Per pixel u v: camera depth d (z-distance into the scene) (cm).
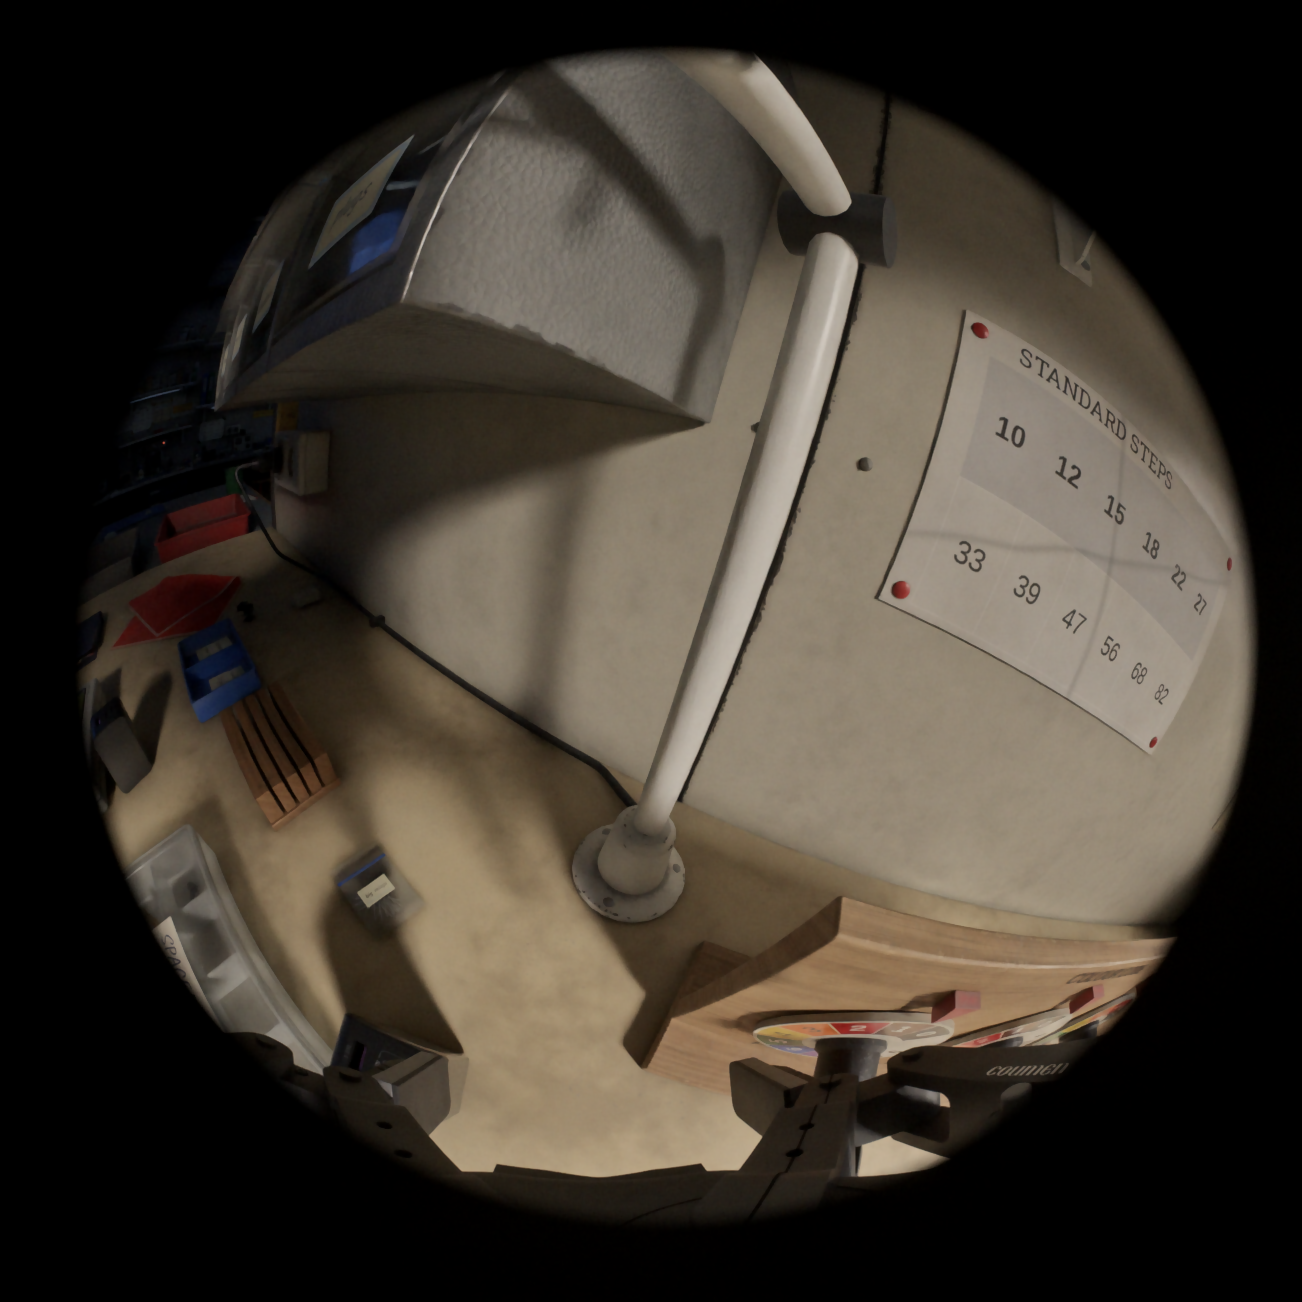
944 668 16.6
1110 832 13.2
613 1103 8.0
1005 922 17.6
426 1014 9.3
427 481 25.5
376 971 9.9
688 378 12.5
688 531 19.5
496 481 23.0
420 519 27.2
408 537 28.6
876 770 20.0
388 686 27.1
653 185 5.1
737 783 24.2
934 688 17.2
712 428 17.1
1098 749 13.1
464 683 29.4
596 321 7.0
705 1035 11.3
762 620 19.7
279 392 11.8
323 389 14.4
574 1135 6.0
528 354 7.3
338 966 9.0
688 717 13.4
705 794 25.6
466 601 28.0
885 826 21.1
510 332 5.3
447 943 13.0
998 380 10.5
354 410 26.8
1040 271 6.1
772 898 20.2
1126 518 9.1
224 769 13.3
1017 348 9.2
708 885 20.5
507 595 26.0
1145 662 10.2
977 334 9.9
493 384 15.0
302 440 26.4
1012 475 12.0
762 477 9.7
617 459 19.5
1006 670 15.1
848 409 14.4
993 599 14.4
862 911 6.4
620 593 22.4
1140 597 9.7
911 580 15.9
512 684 29.1
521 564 24.5
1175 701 8.9
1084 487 10.1
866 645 18.0
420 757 22.6
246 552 36.7
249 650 22.8
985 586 14.4
